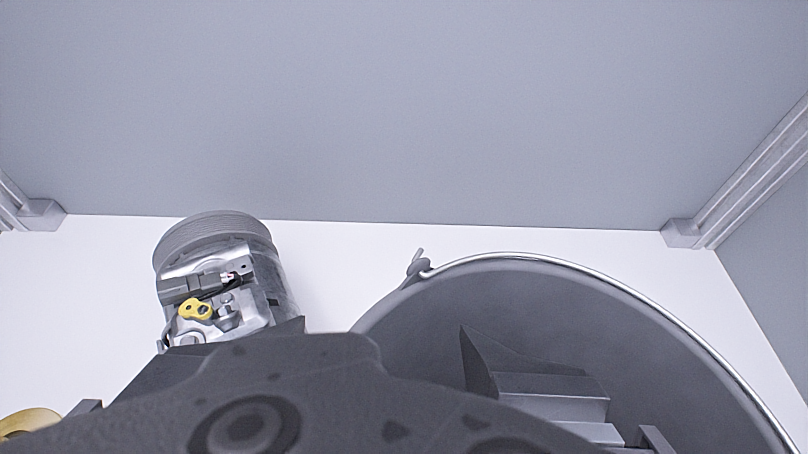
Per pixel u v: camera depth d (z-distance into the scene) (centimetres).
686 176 61.3
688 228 67.0
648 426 13.8
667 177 61.5
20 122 52.9
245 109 51.7
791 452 24.1
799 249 54.8
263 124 53.5
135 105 51.1
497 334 39.7
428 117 52.9
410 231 68.0
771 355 57.4
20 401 48.3
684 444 31.1
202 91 49.7
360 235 66.9
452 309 35.3
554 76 48.6
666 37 45.2
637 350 32.5
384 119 53.1
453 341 40.0
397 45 45.6
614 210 67.1
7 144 55.6
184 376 13.0
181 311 34.8
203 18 43.1
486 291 34.2
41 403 48.3
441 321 36.2
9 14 42.6
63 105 51.0
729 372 27.2
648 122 53.8
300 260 63.1
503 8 42.7
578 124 53.9
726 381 27.2
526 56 46.7
